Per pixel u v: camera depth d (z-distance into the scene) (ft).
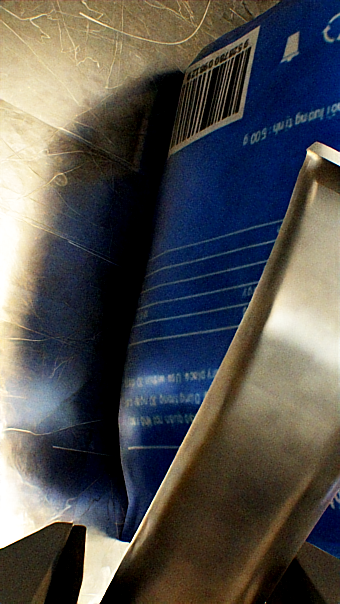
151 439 1.110
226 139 1.142
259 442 0.260
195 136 1.218
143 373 1.118
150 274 1.181
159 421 1.089
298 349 0.256
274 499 0.260
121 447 1.191
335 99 0.996
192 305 1.069
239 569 0.267
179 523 0.273
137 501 1.186
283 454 0.258
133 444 1.149
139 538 0.284
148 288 1.170
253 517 0.263
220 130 1.162
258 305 0.263
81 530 0.363
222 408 0.263
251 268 1.001
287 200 0.998
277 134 1.052
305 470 0.255
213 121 1.188
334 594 0.280
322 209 0.267
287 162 1.022
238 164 1.099
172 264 1.136
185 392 1.046
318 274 0.260
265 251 0.993
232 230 1.059
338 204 0.268
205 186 1.142
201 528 0.270
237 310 0.993
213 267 1.063
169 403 1.069
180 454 0.275
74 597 0.332
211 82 1.240
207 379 1.015
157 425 1.094
